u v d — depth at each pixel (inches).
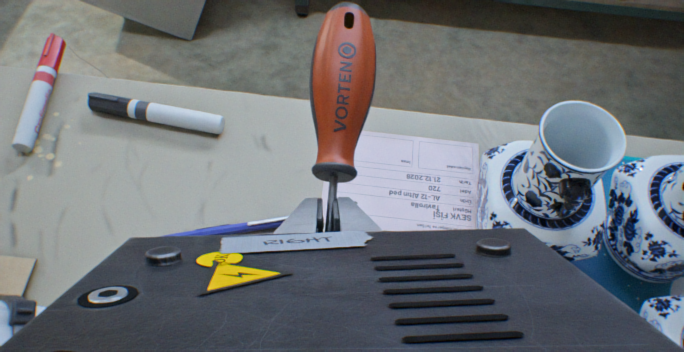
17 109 21.89
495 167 17.95
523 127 22.42
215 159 21.15
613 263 19.62
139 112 21.34
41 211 19.85
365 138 21.82
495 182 17.67
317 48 8.91
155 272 3.63
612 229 19.79
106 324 2.87
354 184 20.82
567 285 3.30
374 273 3.55
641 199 17.50
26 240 19.31
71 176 20.57
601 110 15.42
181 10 63.44
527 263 3.69
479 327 2.77
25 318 5.94
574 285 3.30
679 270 17.51
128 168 20.82
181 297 3.21
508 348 2.56
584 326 2.76
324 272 3.58
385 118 22.37
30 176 20.46
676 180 16.85
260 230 19.83
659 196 17.49
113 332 2.78
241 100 22.52
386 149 21.61
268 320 2.89
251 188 20.62
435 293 3.21
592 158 16.43
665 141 22.36
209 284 3.37
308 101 22.63
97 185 20.43
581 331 2.71
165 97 22.44
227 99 22.52
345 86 8.54
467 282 3.37
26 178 20.46
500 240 3.96
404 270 3.60
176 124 21.38
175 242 4.29
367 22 9.14
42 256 19.05
